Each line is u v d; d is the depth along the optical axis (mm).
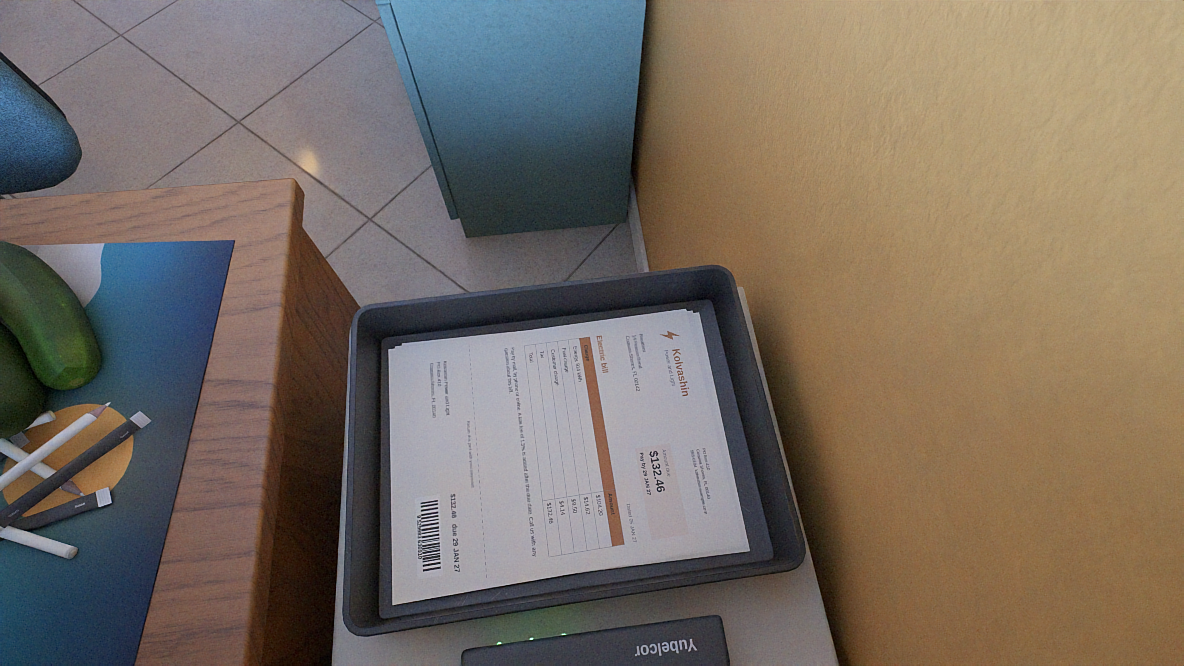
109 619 443
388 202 1499
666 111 997
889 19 365
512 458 548
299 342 609
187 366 520
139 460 488
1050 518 283
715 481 542
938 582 375
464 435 556
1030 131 271
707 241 824
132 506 474
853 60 409
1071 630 279
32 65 1656
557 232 1470
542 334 597
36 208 583
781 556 505
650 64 1089
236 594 451
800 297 534
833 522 516
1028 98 270
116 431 484
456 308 575
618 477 542
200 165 1535
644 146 1236
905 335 380
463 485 537
